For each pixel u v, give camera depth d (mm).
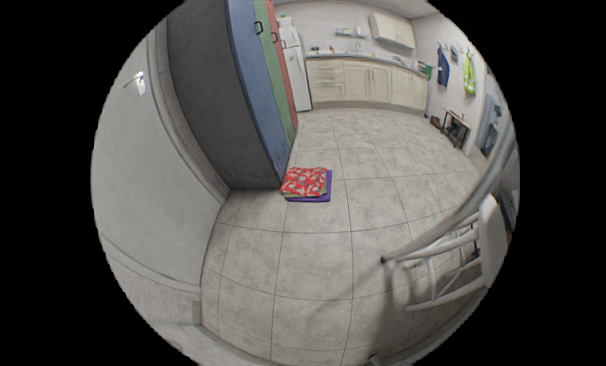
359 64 1093
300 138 1183
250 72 346
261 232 597
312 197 697
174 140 358
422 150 827
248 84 354
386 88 1276
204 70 241
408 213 512
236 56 238
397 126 1174
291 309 310
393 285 295
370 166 795
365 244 475
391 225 500
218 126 464
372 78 1201
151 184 229
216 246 543
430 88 979
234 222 654
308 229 580
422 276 253
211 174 661
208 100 357
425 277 239
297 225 603
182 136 408
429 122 1291
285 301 341
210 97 349
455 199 418
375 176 730
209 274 409
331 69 1203
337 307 296
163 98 197
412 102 1284
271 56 504
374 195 640
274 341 157
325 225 580
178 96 286
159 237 218
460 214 77
